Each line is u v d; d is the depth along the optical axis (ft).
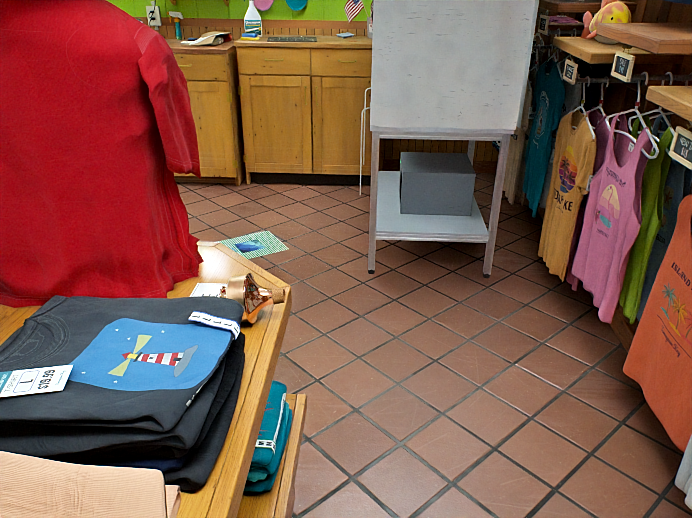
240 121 12.555
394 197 9.999
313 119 11.923
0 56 2.585
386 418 6.207
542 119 8.861
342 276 9.013
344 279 8.928
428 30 7.349
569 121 7.554
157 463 2.056
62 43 2.571
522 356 7.221
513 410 6.340
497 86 7.604
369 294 8.527
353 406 6.378
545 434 6.025
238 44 11.308
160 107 2.832
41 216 2.969
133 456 2.072
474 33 7.333
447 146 13.320
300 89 11.680
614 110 8.024
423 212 9.294
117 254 3.044
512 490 5.384
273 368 2.851
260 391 2.554
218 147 12.174
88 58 2.618
